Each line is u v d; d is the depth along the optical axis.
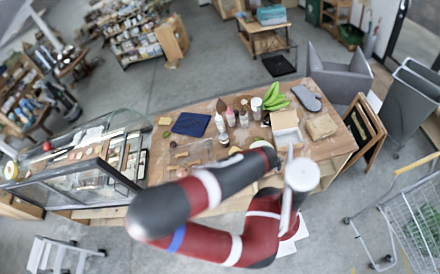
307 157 0.991
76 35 9.842
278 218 0.553
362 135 1.217
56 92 3.521
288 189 0.420
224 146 1.207
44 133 4.472
